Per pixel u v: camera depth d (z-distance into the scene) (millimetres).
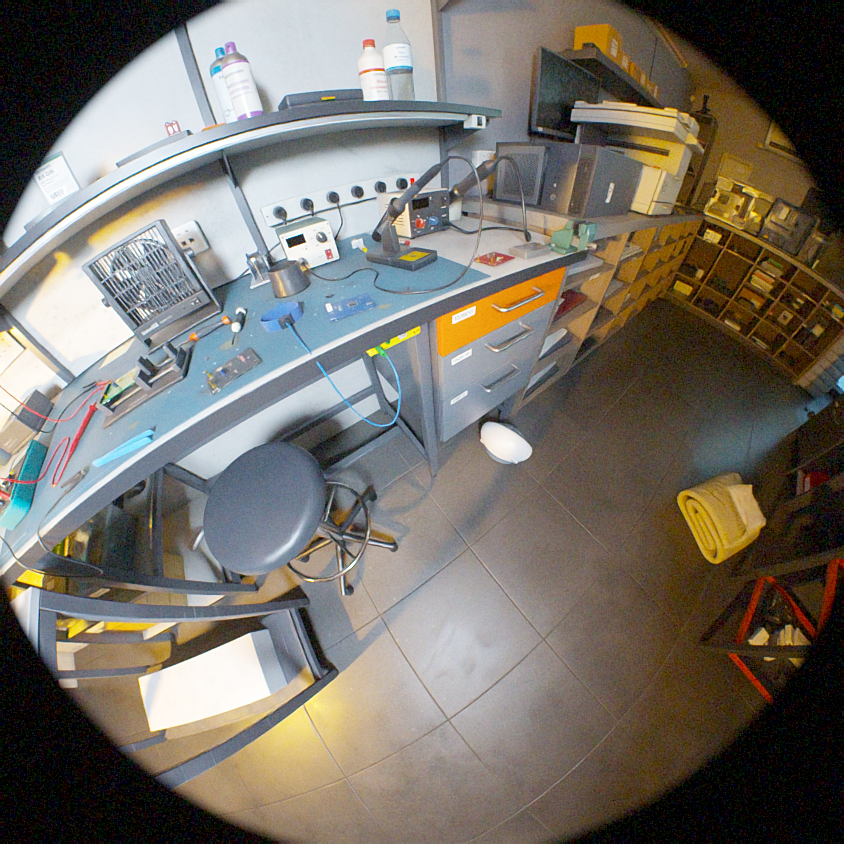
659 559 767
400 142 576
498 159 430
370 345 339
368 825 295
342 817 310
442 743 498
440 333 454
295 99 280
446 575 855
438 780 413
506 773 408
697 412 1178
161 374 289
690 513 809
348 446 1255
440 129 584
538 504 989
